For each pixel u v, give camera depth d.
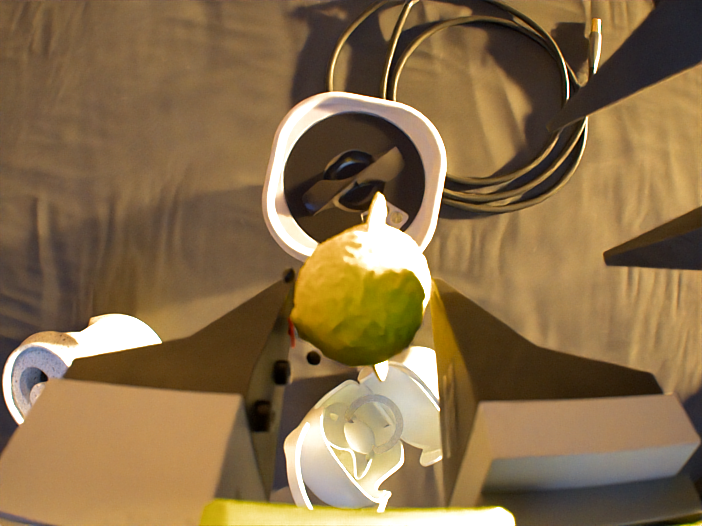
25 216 0.333
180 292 0.332
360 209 0.207
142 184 0.332
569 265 0.329
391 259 0.107
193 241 0.332
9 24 0.333
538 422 0.070
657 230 0.112
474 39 0.329
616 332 0.329
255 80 0.331
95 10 0.332
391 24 0.330
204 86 0.331
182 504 0.058
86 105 0.332
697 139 0.328
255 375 0.085
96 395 0.074
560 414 0.071
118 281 0.332
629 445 0.065
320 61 0.330
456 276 0.330
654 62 0.091
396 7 0.330
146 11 0.332
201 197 0.331
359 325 0.102
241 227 0.331
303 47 0.331
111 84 0.332
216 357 0.088
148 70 0.332
